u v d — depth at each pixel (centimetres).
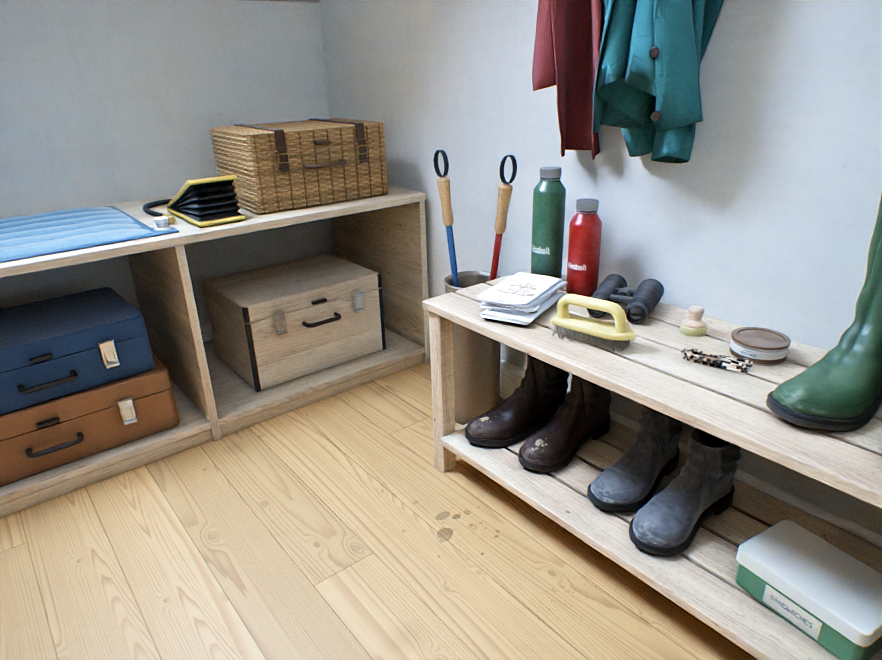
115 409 156.5
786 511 122.4
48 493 149.6
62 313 159.2
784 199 111.8
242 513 143.5
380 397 192.3
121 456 157.1
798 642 94.9
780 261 115.2
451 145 179.1
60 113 176.8
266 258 228.8
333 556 129.9
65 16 171.0
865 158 100.4
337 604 118.2
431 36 173.4
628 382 101.9
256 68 206.7
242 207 175.7
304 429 176.4
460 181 180.2
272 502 146.8
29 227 154.4
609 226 143.3
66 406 149.1
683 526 113.5
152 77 188.5
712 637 109.0
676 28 104.6
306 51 215.5
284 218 164.4
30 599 121.6
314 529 137.8
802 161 107.8
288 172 168.9
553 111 147.1
